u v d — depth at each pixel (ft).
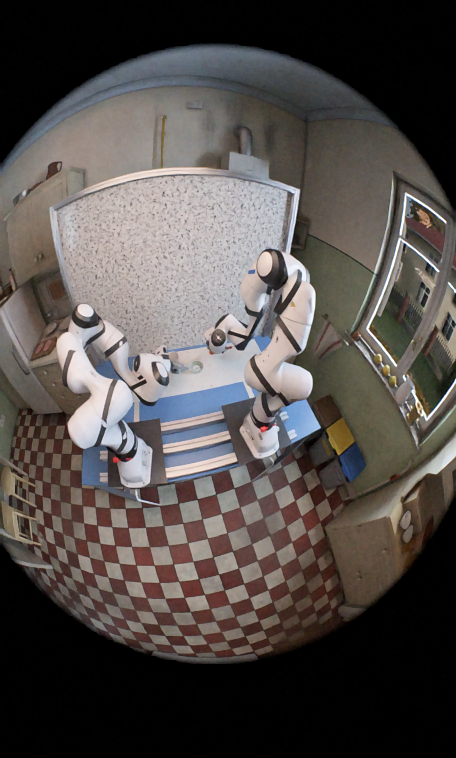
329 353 4.606
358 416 3.641
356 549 1.456
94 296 2.575
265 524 3.399
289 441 2.447
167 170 1.639
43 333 3.668
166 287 2.963
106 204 1.713
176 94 1.272
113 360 2.072
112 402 1.411
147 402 2.320
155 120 1.827
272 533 3.188
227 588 2.057
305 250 4.886
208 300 3.381
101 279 2.445
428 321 1.425
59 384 3.815
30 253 2.059
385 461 2.427
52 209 1.225
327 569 1.873
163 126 1.970
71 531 2.238
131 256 2.408
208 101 1.646
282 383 1.708
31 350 3.178
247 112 2.008
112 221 1.929
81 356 1.463
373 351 3.390
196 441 2.454
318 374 5.358
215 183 2.003
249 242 2.800
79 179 2.009
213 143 2.734
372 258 2.567
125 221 2.012
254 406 2.242
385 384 2.671
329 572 1.754
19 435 3.509
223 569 2.509
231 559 2.726
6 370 2.522
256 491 4.090
